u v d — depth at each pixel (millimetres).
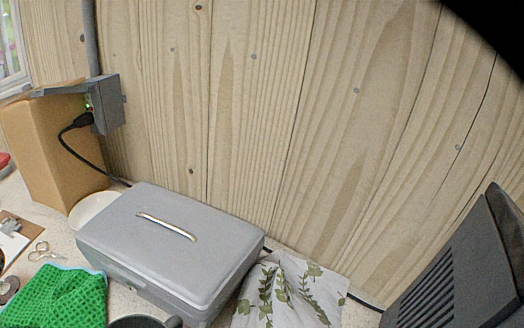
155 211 389
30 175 463
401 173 245
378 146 238
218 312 392
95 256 379
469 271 169
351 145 261
